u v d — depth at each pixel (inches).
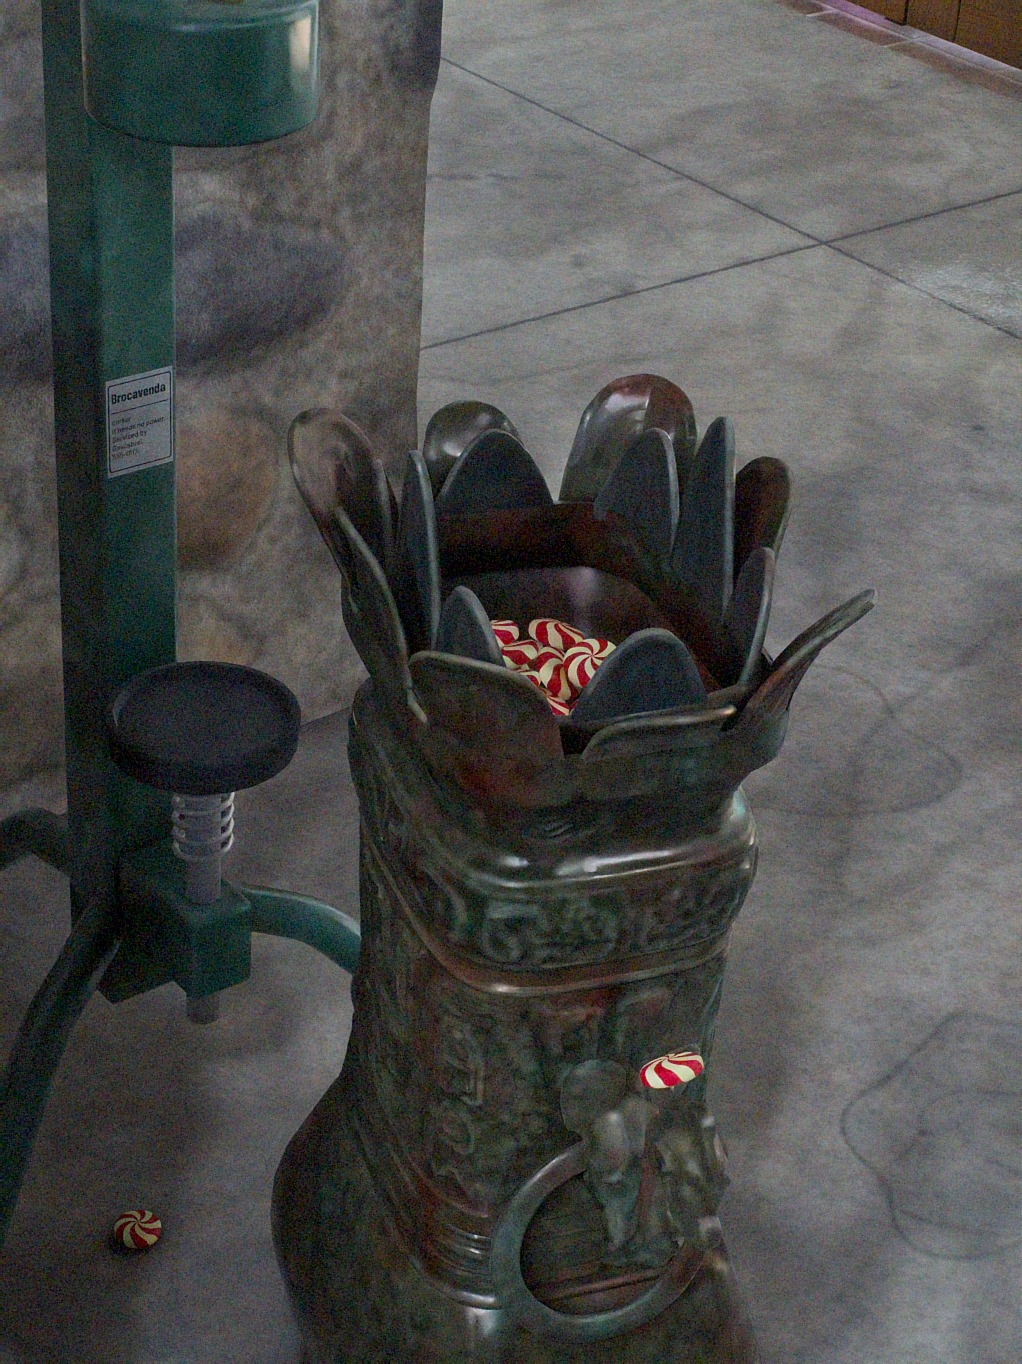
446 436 45.13
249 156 64.16
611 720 39.48
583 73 122.02
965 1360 54.75
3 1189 52.20
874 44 128.09
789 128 117.32
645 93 120.17
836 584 82.38
